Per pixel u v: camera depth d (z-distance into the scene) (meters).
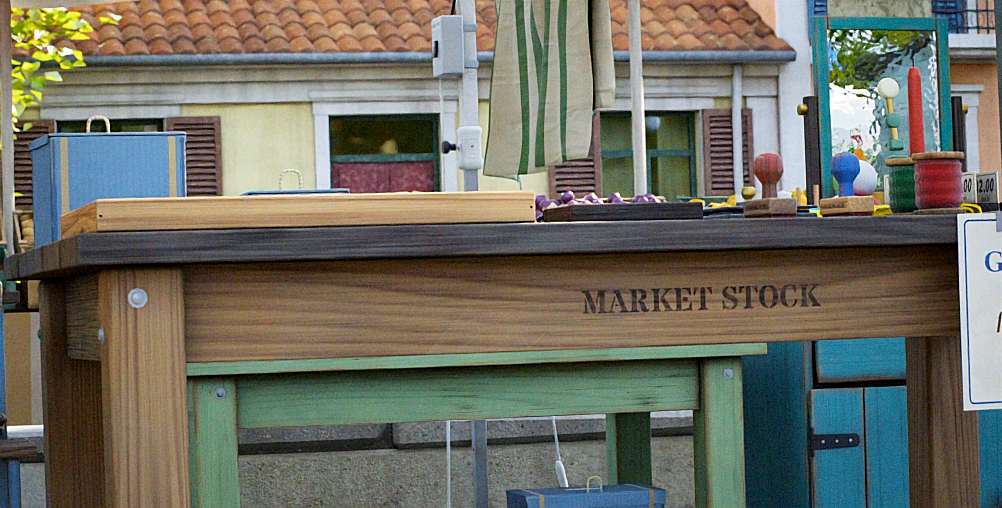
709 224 2.361
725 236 2.365
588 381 4.253
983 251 2.431
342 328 2.329
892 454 4.329
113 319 2.252
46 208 2.781
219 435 4.066
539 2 4.708
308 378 4.131
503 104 4.908
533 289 2.377
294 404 4.124
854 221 2.399
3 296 4.407
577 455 5.563
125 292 2.255
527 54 4.784
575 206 2.365
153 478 2.257
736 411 4.294
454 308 2.357
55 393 2.811
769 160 2.423
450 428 5.484
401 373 4.171
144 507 2.254
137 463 2.253
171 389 2.263
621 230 2.339
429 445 5.480
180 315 2.268
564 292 2.385
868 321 2.464
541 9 4.708
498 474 5.516
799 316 2.445
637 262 2.404
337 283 2.329
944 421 3.088
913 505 3.131
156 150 2.788
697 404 4.302
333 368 4.082
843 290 2.458
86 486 2.817
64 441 2.812
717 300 2.424
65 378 2.814
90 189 2.763
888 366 4.331
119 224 2.235
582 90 4.494
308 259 2.276
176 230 2.250
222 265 2.302
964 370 2.423
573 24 4.516
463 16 5.163
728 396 4.291
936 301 2.483
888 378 4.330
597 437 5.583
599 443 5.581
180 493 2.263
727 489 4.286
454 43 5.132
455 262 2.358
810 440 4.288
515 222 2.330
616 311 2.397
